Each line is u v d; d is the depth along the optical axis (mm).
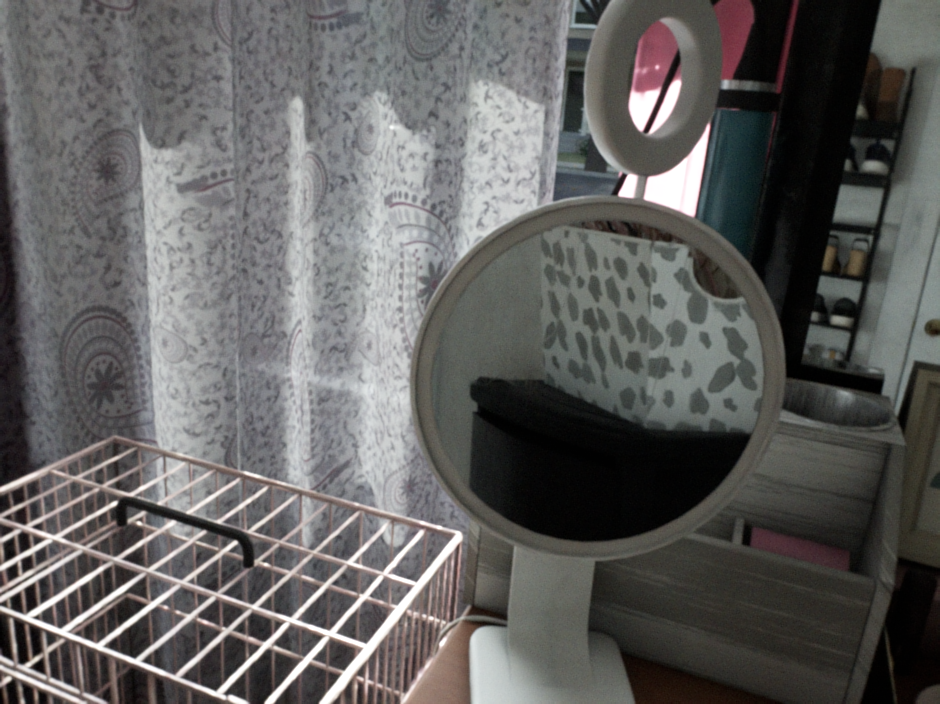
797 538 519
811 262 613
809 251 610
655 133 394
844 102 584
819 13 571
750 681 505
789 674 493
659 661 526
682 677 517
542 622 510
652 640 523
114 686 567
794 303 620
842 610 470
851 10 566
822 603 473
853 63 577
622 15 345
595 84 351
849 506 518
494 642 510
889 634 535
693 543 494
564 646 505
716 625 503
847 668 478
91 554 673
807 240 608
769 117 510
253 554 666
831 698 487
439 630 738
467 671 507
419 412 403
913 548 574
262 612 615
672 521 420
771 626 489
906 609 522
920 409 579
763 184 610
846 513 520
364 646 586
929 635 549
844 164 595
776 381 405
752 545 515
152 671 546
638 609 521
